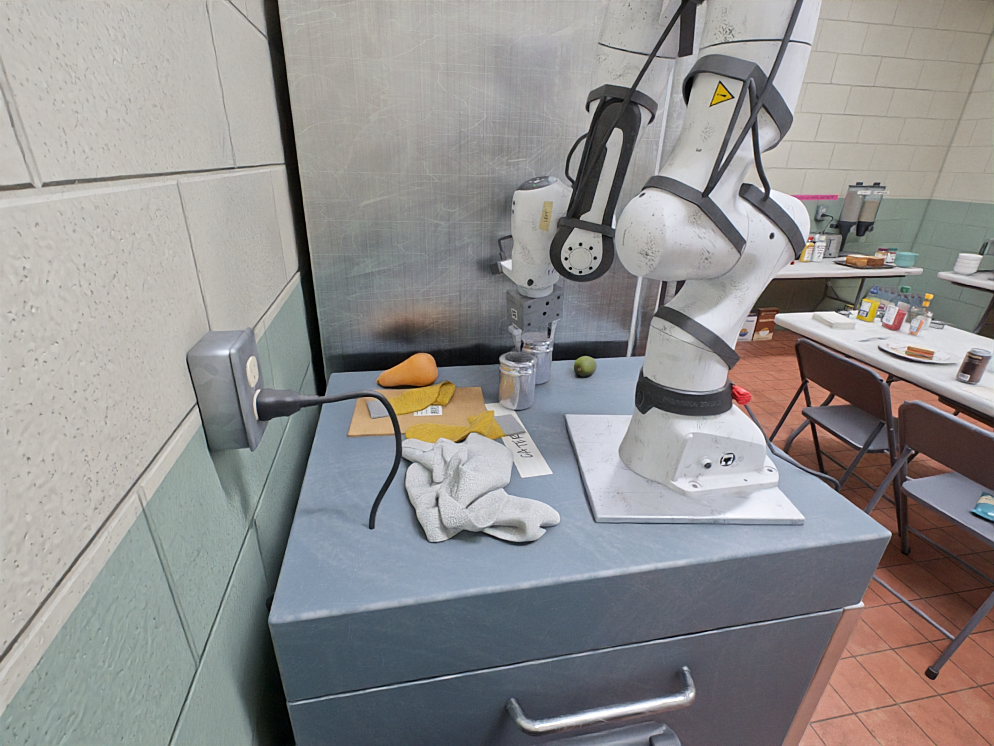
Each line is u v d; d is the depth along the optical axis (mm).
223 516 523
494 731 631
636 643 615
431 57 887
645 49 629
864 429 2047
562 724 583
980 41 3884
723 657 661
